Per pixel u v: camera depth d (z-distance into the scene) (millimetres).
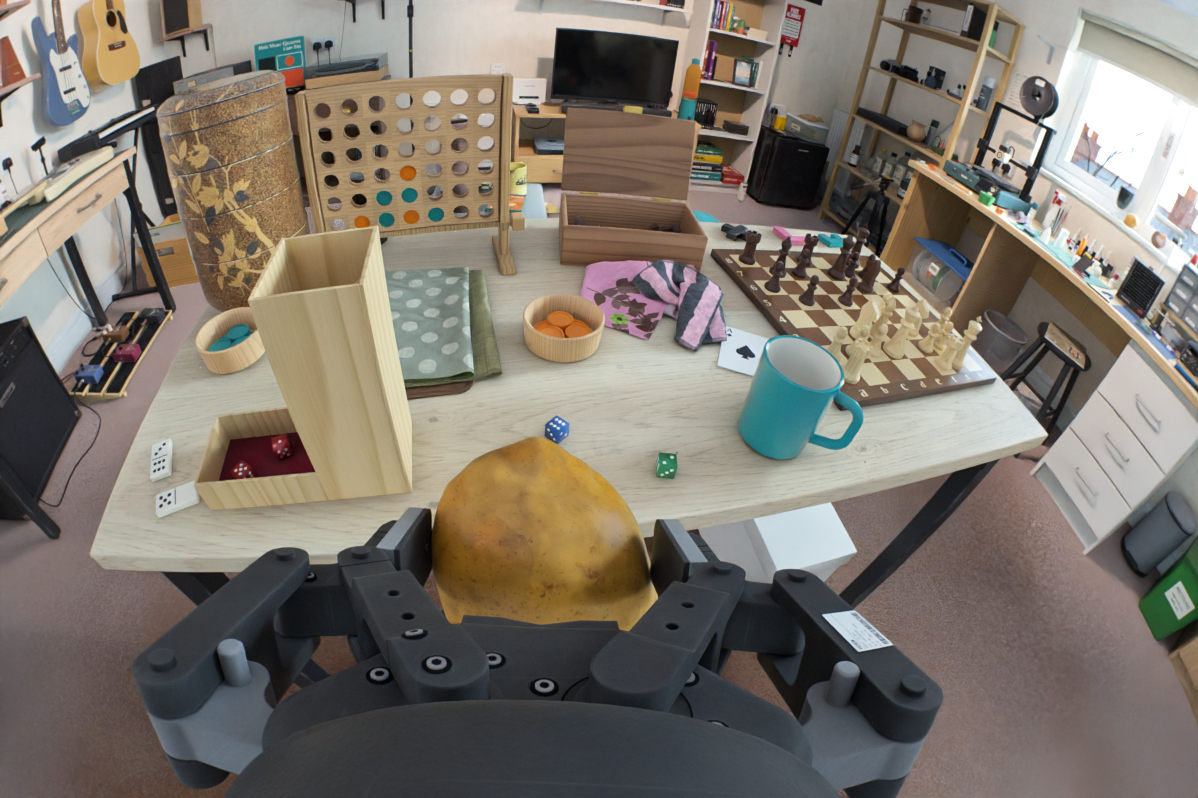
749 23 2603
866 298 728
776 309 658
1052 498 1469
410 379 491
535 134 2975
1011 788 733
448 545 139
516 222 663
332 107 479
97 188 1106
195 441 407
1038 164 1537
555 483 149
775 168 2948
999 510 1411
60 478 1063
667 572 140
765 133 2923
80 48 1112
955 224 2229
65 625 764
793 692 95
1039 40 1423
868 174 2643
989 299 1918
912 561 1250
